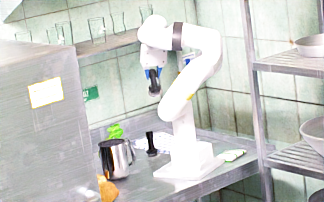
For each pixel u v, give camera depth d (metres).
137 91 3.469
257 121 2.832
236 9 3.398
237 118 3.586
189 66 2.717
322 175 2.644
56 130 2.419
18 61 2.315
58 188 2.447
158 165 3.080
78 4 3.235
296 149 2.911
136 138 3.477
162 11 3.502
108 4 3.325
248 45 2.764
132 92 3.453
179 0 3.553
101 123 3.373
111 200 2.727
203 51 2.785
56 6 3.174
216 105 3.681
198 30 2.776
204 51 2.780
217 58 2.779
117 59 3.387
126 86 3.430
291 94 3.268
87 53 2.966
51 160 2.420
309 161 2.770
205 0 3.546
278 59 2.764
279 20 3.209
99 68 3.335
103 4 3.310
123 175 2.960
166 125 3.562
